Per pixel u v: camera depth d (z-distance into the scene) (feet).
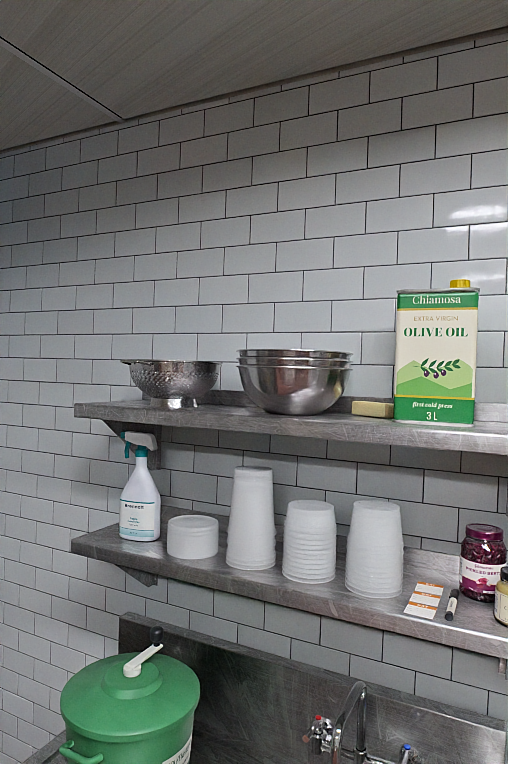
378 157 4.068
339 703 4.045
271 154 4.482
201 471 4.802
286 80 4.450
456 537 3.814
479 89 3.738
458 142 3.804
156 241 5.031
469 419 3.193
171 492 4.953
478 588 3.288
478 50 3.739
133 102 4.826
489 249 3.713
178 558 3.920
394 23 3.631
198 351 4.816
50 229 5.674
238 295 4.627
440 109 3.859
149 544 4.216
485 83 3.719
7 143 5.787
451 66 3.823
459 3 3.409
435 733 3.723
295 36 3.811
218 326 4.720
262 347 4.522
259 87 4.566
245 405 4.538
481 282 3.737
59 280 5.611
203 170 4.791
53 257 5.652
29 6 3.556
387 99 4.039
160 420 3.870
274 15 3.591
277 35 3.805
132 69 4.292
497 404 3.643
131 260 5.170
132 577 5.166
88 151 5.427
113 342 5.272
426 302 3.288
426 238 3.907
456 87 3.808
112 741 3.417
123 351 5.214
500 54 3.674
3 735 6.037
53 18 3.677
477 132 3.746
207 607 4.775
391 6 3.463
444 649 3.849
